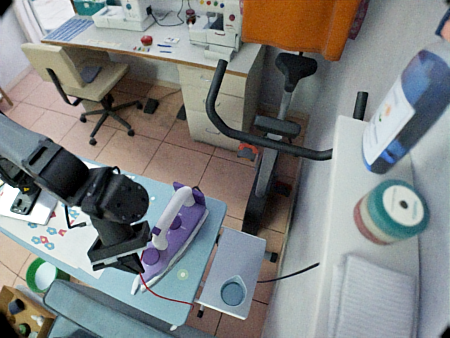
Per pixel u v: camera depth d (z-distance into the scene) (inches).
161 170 69.35
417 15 16.29
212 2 45.11
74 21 61.90
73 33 57.62
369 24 30.79
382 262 10.32
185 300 21.57
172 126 79.11
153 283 22.09
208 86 53.83
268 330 41.58
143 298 21.53
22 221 25.24
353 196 12.23
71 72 50.65
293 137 24.97
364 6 28.16
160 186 28.30
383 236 9.84
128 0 50.63
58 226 25.15
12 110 84.01
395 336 8.24
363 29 33.73
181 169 69.64
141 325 28.62
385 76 21.27
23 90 90.70
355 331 8.46
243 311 21.60
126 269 16.44
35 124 79.47
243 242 25.29
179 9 63.98
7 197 26.35
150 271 20.61
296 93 74.68
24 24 84.41
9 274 51.06
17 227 24.79
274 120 23.34
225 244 25.15
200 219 24.53
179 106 84.51
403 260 10.34
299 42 31.59
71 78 52.35
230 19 46.06
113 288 21.90
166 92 88.70
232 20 46.10
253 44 53.55
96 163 30.01
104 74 64.89
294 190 63.21
